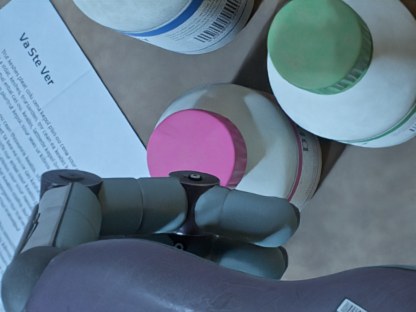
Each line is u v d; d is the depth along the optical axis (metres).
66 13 0.514
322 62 0.324
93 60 0.508
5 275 0.183
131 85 0.501
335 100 0.357
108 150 0.503
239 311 0.158
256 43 0.481
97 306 0.167
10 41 0.523
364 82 0.352
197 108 0.412
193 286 0.163
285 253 0.259
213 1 0.427
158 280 0.166
